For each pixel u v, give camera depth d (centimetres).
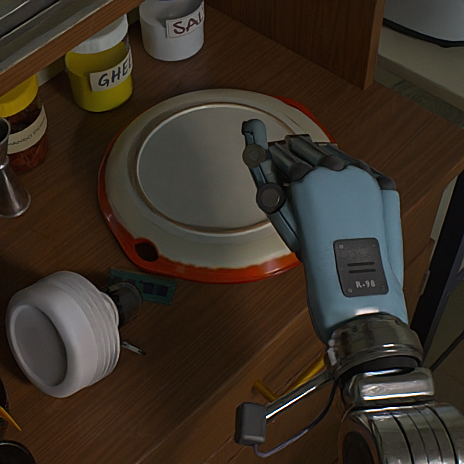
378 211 54.8
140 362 70.1
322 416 50.8
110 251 79.0
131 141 85.6
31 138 84.8
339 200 54.7
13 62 51.0
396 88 113.6
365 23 81.0
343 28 84.1
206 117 85.9
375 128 83.0
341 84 88.3
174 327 71.9
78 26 52.8
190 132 84.9
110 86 89.0
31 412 68.9
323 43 88.1
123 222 79.1
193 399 66.8
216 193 78.6
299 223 55.2
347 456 48.7
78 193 84.9
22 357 68.4
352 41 84.1
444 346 135.2
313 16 87.0
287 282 72.7
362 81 86.3
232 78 92.3
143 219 78.2
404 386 49.2
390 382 49.2
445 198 116.5
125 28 86.0
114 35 84.5
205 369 68.5
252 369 69.4
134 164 82.9
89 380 64.6
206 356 69.3
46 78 97.9
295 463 108.0
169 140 84.7
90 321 64.2
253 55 94.3
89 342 63.2
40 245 81.2
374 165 79.8
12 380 71.4
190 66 95.1
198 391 67.2
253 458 91.9
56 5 53.5
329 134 83.1
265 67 92.5
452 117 107.8
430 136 80.9
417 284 98.8
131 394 68.2
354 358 50.2
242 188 78.4
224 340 70.0
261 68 92.5
